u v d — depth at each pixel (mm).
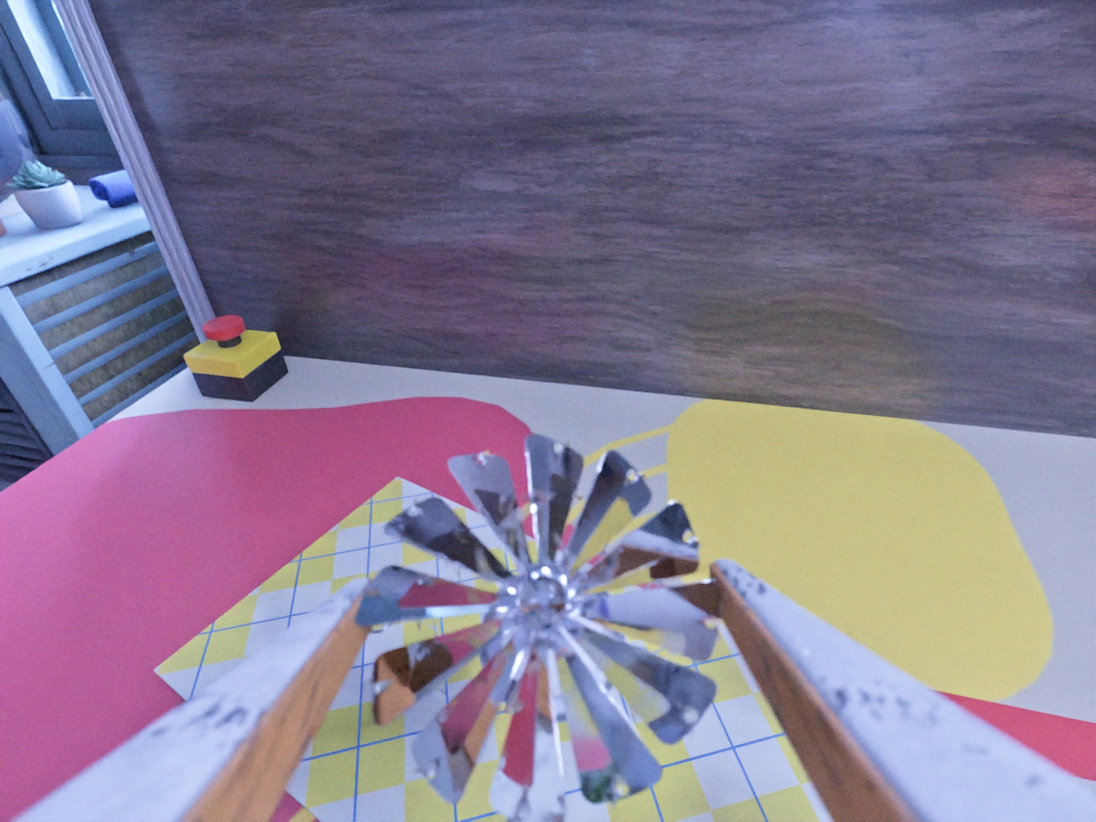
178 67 551
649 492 122
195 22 524
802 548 446
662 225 528
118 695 364
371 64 509
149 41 543
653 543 112
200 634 394
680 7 435
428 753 99
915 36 413
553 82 483
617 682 103
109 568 450
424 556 445
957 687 353
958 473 512
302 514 493
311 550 454
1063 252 467
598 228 544
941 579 419
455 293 619
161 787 60
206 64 543
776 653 82
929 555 437
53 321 945
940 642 378
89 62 553
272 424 604
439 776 95
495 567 110
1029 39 399
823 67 435
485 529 467
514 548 110
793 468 524
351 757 325
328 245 623
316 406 630
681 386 619
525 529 471
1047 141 429
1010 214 460
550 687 99
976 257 483
